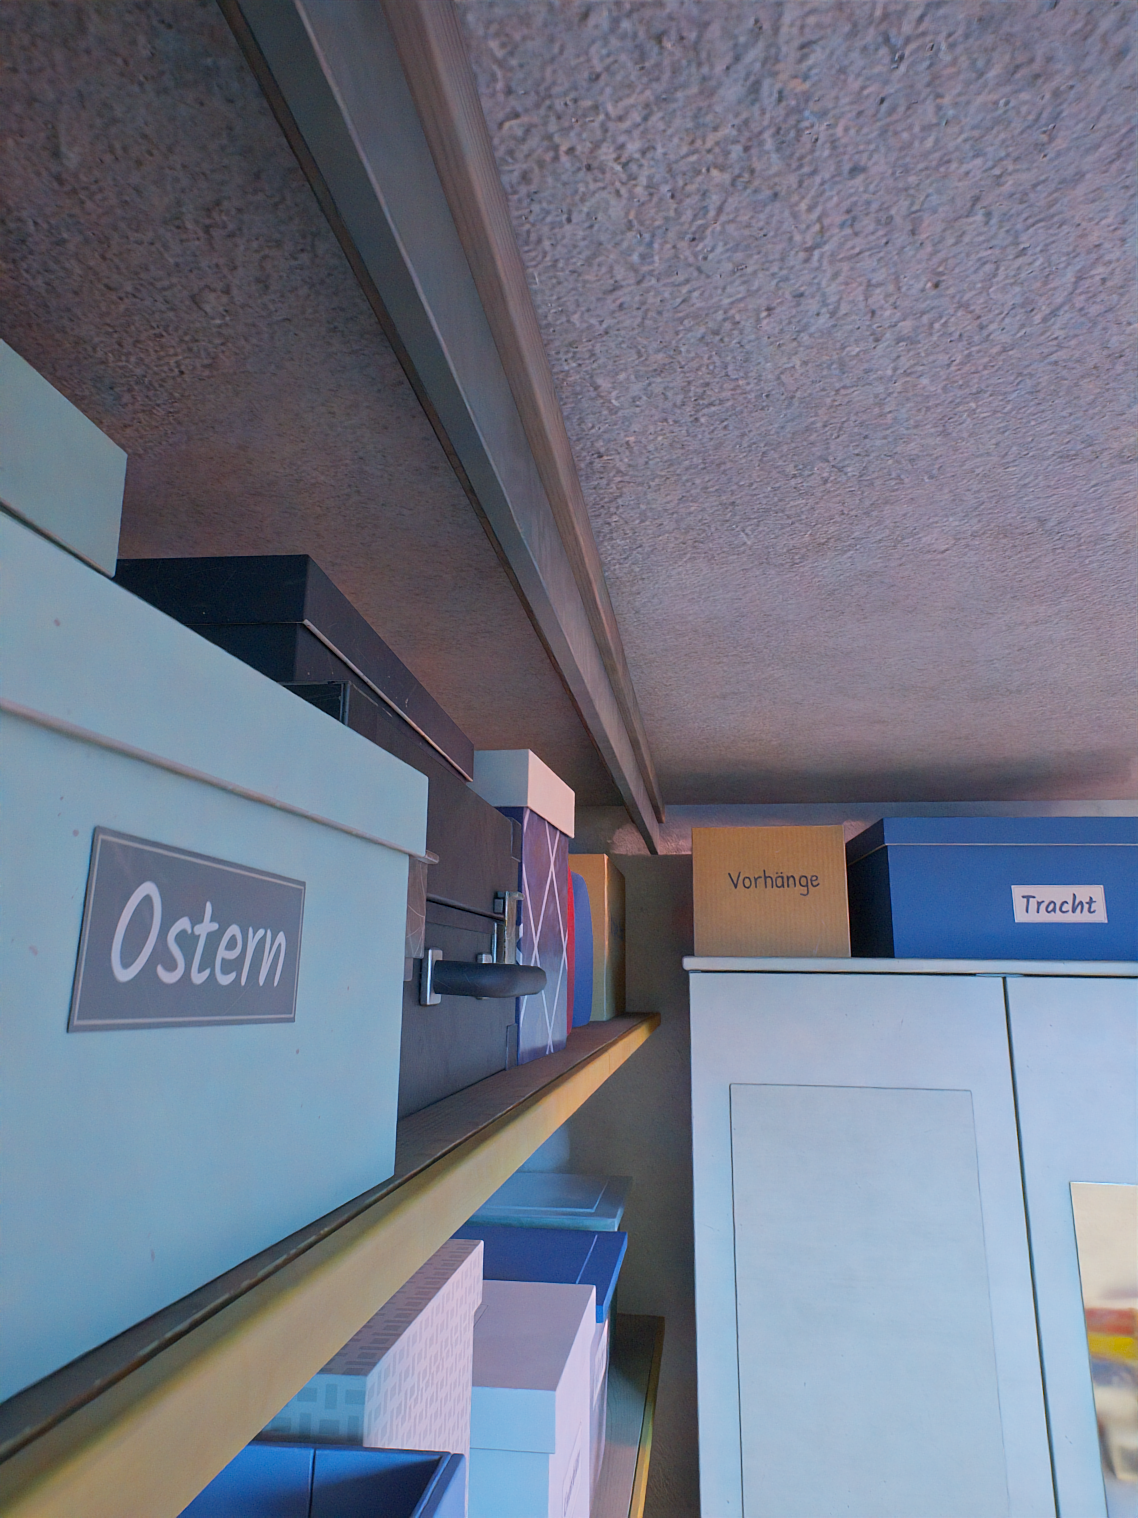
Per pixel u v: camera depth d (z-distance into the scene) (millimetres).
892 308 491
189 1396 174
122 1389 166
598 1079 798
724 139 394
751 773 1611
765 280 471
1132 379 549
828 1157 1274
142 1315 196
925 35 352
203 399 572
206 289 482
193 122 389
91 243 454
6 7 347
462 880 577
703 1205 1284
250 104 381
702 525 724
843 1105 1284
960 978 1303
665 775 1633
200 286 480
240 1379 192
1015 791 1747
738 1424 1228
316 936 277
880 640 970
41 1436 150
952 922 1415
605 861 1494
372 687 514
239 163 408
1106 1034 1267
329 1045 283
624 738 1129
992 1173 1250
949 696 1161
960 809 1851
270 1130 248
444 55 321
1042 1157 1247
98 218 439
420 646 997
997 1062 1276
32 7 347
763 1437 1219
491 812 661
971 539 746
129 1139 192
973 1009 1293
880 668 1057
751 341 516
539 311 494
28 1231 166
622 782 1173
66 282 479
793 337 512
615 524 724
